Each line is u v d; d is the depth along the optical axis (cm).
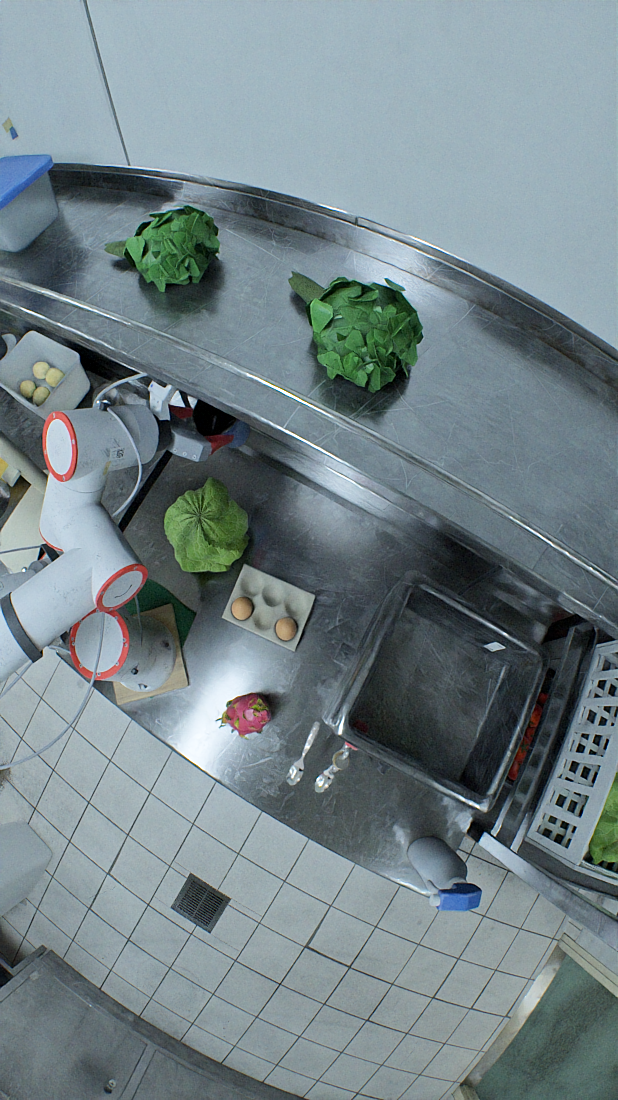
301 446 34.9
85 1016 99.3
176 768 157.1
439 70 21.3
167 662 80.7
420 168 30.1
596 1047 101.5
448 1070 108.4
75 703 163.8
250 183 39.9
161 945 132.5
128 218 44.8
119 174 44.6
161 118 35.1
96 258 42.3
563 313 34.3
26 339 99.4
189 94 31.3
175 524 82.2
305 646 86.1
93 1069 76.0
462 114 23.8
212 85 29.7
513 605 88.0
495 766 55.2
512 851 58.6
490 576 85.7
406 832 74.6
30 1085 54.1
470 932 133.8
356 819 75.7
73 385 98.2
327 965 131.2
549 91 18.3
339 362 32.2
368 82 24.7
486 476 33.2
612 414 35.5
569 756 65.8
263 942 134.7
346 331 31.7
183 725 81.2
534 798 62.1
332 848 73.9
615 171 20.4
